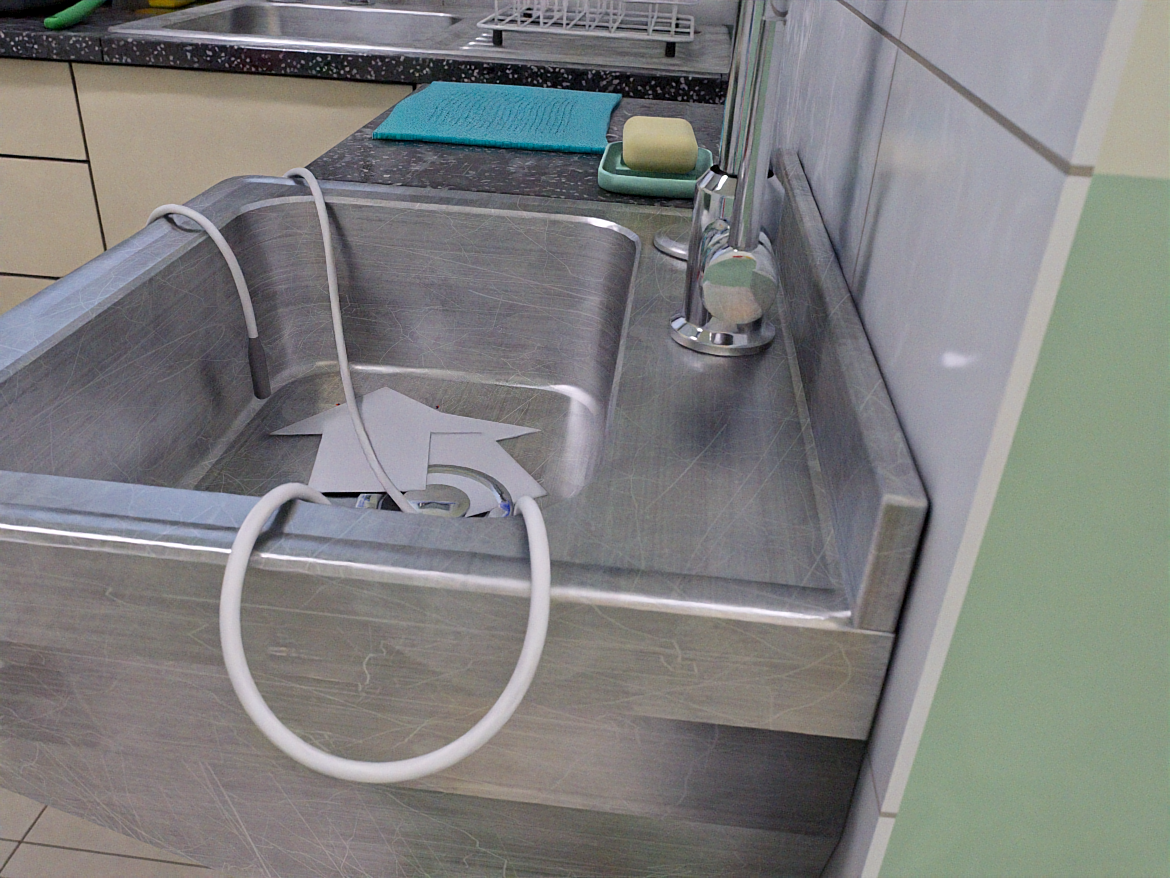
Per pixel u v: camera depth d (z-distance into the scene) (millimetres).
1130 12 190
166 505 337
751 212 395
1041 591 257
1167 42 191
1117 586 254
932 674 274
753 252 401
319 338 704
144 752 365
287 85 1210
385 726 345
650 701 323
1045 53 224
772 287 406
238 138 1249
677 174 727
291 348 696
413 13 1533
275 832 409
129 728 359
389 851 409
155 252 556
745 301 410
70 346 463
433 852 404
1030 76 233
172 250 560
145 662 342
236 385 634
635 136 709
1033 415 233
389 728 345
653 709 325
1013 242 234
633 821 358
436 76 1167
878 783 308
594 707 327
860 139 440
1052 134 216
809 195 555
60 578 324
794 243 518
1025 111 234
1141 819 293
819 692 314
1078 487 241
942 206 298
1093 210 208
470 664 323
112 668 345
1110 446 235
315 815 390
